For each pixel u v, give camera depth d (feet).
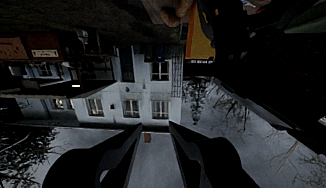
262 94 0.391
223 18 0.559
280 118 0.369
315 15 3.547
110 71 19.036
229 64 0.494
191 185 0.225
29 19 7.388
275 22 0.458
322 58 5.124
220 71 0.506
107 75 19.323
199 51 1.398
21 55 10.638
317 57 5.152
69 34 10.964
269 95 0.395
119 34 10.929
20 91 13.294
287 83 0.371
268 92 0.425
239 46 0.482
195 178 0.237
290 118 0.355
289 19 0.462
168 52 17.202
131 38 12.564
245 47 0.472
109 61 17.711
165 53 17.289
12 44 10.340
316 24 3.543
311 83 5.380
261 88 0.395
